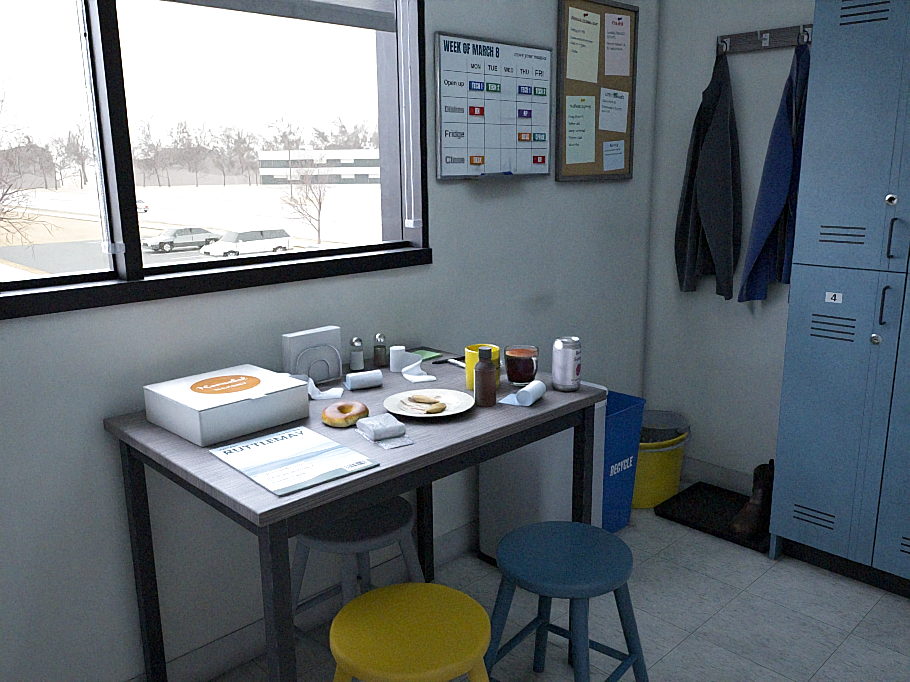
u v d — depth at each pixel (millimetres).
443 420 1607
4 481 1536
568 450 2275
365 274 2088
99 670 1734
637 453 2673
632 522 2754
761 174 2689
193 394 1549
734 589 2318
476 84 2240
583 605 1536
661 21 2864
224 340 1825
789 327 2301
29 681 1630
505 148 2374
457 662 1287
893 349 2104
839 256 2166
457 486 2479
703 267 2842
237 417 1511
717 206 2690
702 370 2978
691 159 2807
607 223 2833
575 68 2548
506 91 2339
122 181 1618
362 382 1822
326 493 1272
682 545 2586
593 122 2658
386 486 1398
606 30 2631
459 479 2481
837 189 2140
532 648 2047
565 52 2502
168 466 1420
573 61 2535
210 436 1475
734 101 2716
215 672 1944
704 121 2699
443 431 1541
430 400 1700
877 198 2071
